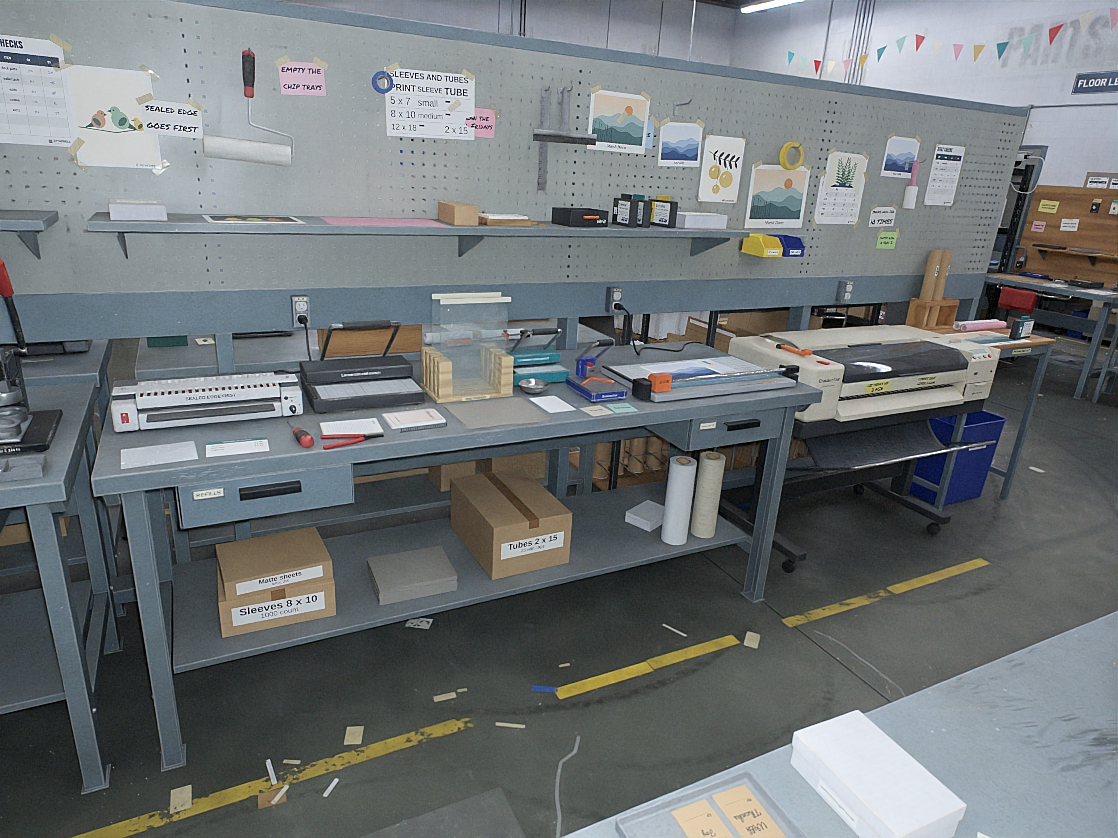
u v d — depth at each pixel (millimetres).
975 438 3716
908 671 2500
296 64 2130
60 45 1875
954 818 808
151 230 1863
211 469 1668
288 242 2280
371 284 2441
